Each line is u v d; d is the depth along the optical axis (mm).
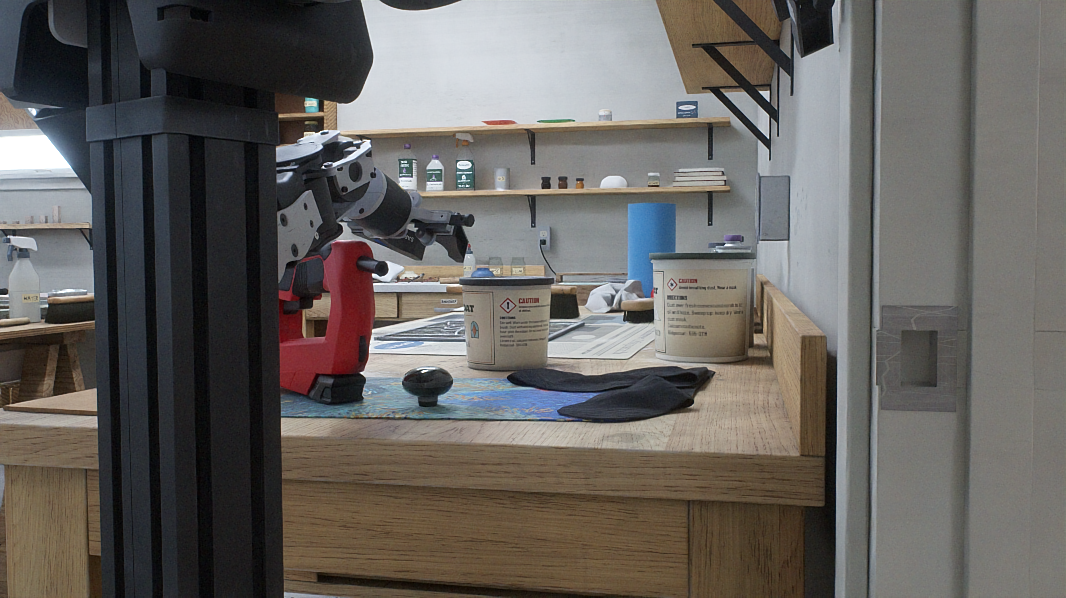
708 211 4208
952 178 514
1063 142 501
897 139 520
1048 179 504
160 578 427
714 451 696
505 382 1058
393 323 4565
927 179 517
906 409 524
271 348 451
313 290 928
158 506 425
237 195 433
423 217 917
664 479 702
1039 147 504
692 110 4107
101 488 441
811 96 1026
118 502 442
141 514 423
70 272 4948
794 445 716
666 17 1682
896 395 525
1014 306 499
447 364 1249
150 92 417
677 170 4234
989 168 499
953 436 520
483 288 1170
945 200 516
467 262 4335
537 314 1184
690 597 732
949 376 518
